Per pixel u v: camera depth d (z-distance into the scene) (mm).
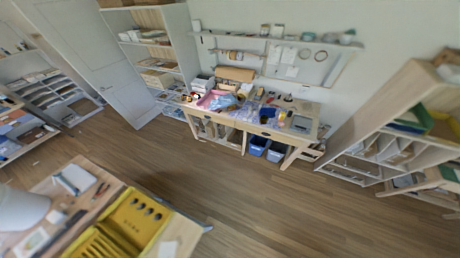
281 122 1209
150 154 2093
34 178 1850
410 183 1440
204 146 2166
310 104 1440
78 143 2292
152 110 2579
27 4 1017
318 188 1651
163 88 1986
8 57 1662
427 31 768
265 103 1496
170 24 1182
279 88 1547
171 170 1896
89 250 784
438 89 938
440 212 1370
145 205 972
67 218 854
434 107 1031
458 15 662
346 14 880
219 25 1287
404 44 861
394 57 935
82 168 1109
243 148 1810
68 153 2149
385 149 1212
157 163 1980
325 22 959
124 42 1544
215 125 1801
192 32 1312
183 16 1262
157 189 1717
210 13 1235
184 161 1989
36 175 1882
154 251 790
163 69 1672
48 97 2191
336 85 1262
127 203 984
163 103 2322
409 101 786
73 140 2344
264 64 1404
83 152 2155
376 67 1027
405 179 1475
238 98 1513
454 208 1233
